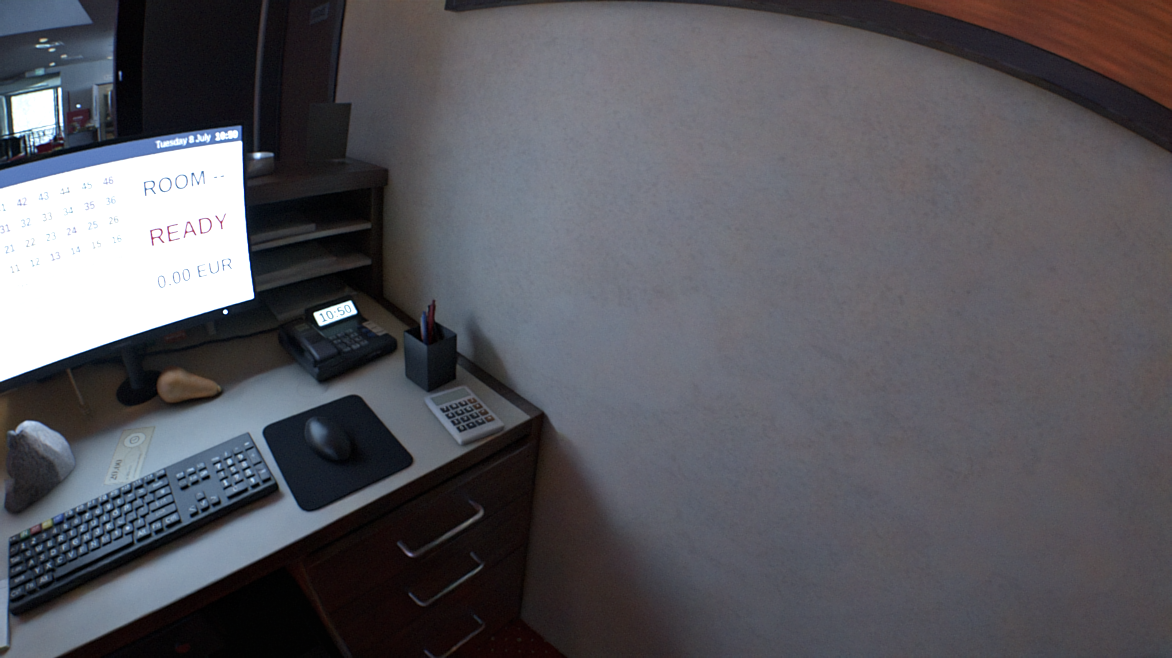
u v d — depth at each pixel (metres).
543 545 0.949
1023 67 0.248
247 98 1.553
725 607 0.678
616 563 0.813
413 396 0.772
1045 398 0.330
